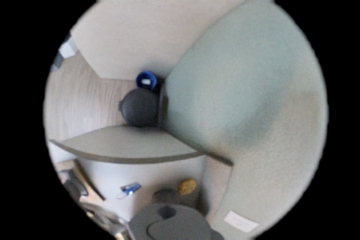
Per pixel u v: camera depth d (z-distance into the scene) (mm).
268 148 110
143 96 527
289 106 77
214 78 267
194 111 365
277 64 88
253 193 99
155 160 195
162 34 330
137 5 110
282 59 73
